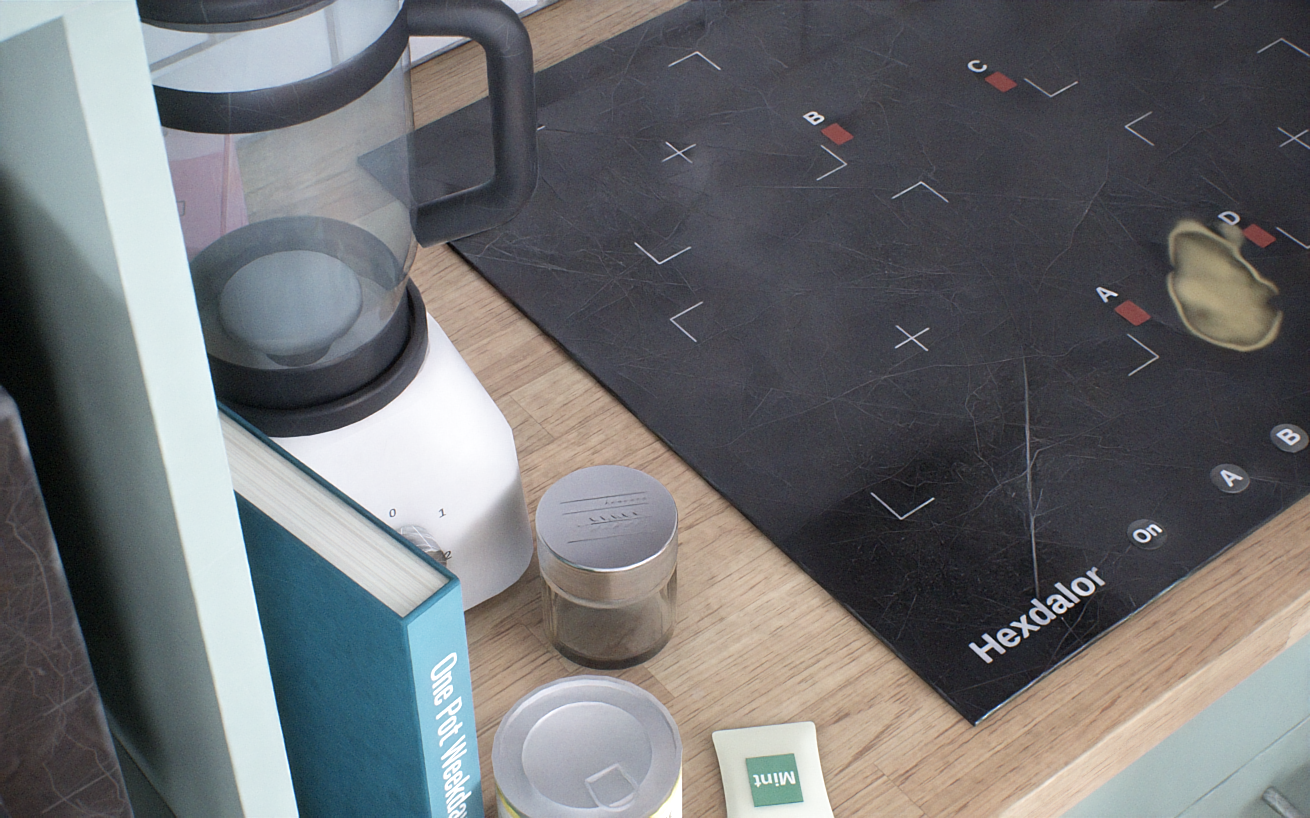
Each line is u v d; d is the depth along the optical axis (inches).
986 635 42.36
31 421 27.87
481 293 49.34
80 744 24.37
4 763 23.77
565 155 52.39
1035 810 40.58
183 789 30.36
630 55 55.07
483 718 41.30
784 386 47.04
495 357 47.93
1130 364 47.43
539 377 47.50
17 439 21.36
